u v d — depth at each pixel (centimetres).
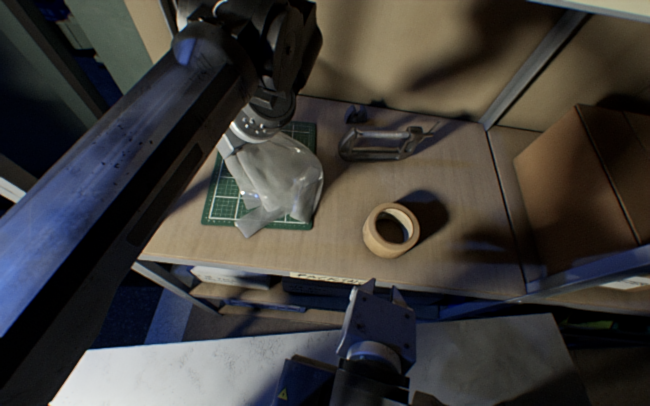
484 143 75.2
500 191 69.4
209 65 16.1
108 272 12.4
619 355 140.1
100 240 11.7
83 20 65.0
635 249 38.9
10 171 32.2
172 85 15.3
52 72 76.8
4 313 9.9
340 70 69.5
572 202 54.1
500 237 61.6
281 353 47.2
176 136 14.2
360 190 63.1
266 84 20.1
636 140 53.3
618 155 50.6
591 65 63.4
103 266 12.0
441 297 80.3
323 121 72.0
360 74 70.0
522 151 70.0
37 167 113.4
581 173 53.2
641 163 50.3
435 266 56.5
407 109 78.2
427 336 51.3
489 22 57.4
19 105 90.4
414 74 68.8
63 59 74.2
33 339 10.1
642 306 57.7
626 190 46.6
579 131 55.0
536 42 60.0
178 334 121.6
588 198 51.1
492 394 48.1
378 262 55.4
